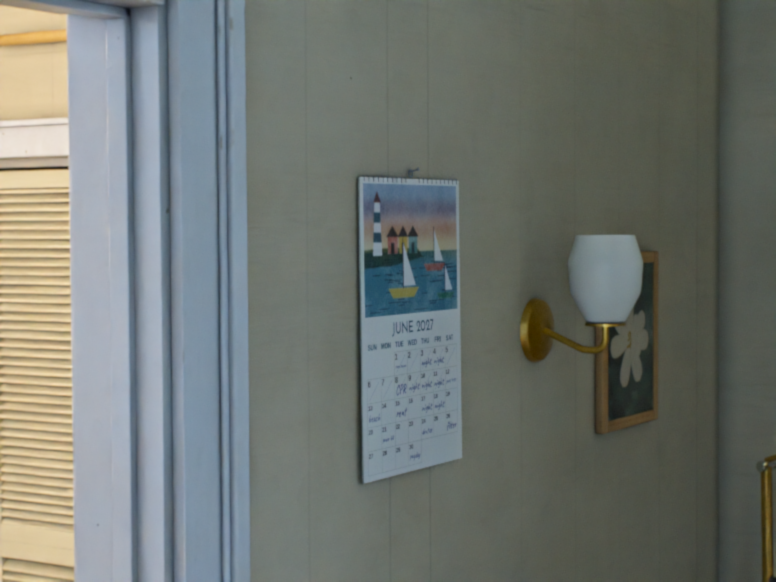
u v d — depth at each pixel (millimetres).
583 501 2888
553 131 2760
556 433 2789
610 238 2588
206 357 1925
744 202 3422
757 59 3395
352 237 2228
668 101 3198
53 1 1779
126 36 1882
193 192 1899
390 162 2310
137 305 1901
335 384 2198
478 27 2526
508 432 2636
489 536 2585
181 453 1895
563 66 2789
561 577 2815
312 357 2149
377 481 2294
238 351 1954
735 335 3443
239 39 1946
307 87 2129
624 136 3017
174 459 1901
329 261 2180
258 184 2040
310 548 2153
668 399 3224
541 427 2739
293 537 2119
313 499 2157
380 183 2277
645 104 3099
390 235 2301
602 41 2925
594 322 2621
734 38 3420
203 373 1921
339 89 2194
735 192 3431
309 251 2139
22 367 4620
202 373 1919
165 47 1881
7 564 4674
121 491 1909
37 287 4574
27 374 4594
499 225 2597
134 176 1896
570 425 2837
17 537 4634
